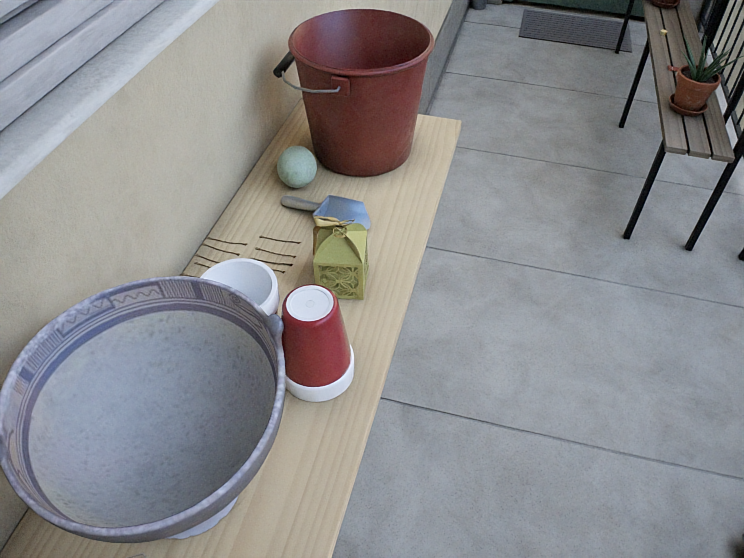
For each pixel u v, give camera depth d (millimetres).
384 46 932
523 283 1911
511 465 1483
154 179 674
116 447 514
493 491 1436
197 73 718
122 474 497
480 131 2513
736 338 1759
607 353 1721
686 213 2158
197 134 749
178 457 518
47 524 549
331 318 579
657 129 2544
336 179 916
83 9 584
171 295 536
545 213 2150
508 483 1450
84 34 580
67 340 507
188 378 555
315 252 713
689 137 1756
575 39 3125
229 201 880
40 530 545
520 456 1500
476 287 1898
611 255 2002
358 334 710
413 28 882
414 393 1627
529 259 1987
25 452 446
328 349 598
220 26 748
